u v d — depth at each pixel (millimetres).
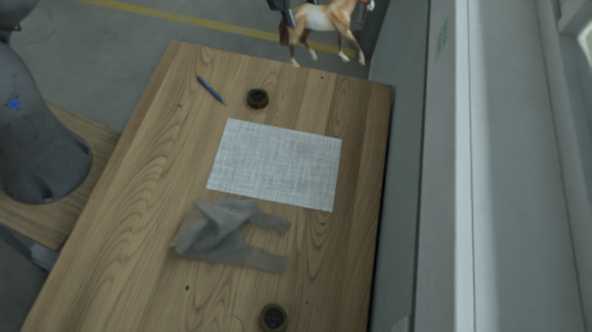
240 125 1213
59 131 1106
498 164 579
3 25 888
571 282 498
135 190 1084
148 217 1048
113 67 2262
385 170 1213
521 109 634
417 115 961
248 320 940
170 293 958
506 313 474
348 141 1214
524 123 620
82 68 2242
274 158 1163
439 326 565
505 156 587
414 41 1198
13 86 880
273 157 1165
